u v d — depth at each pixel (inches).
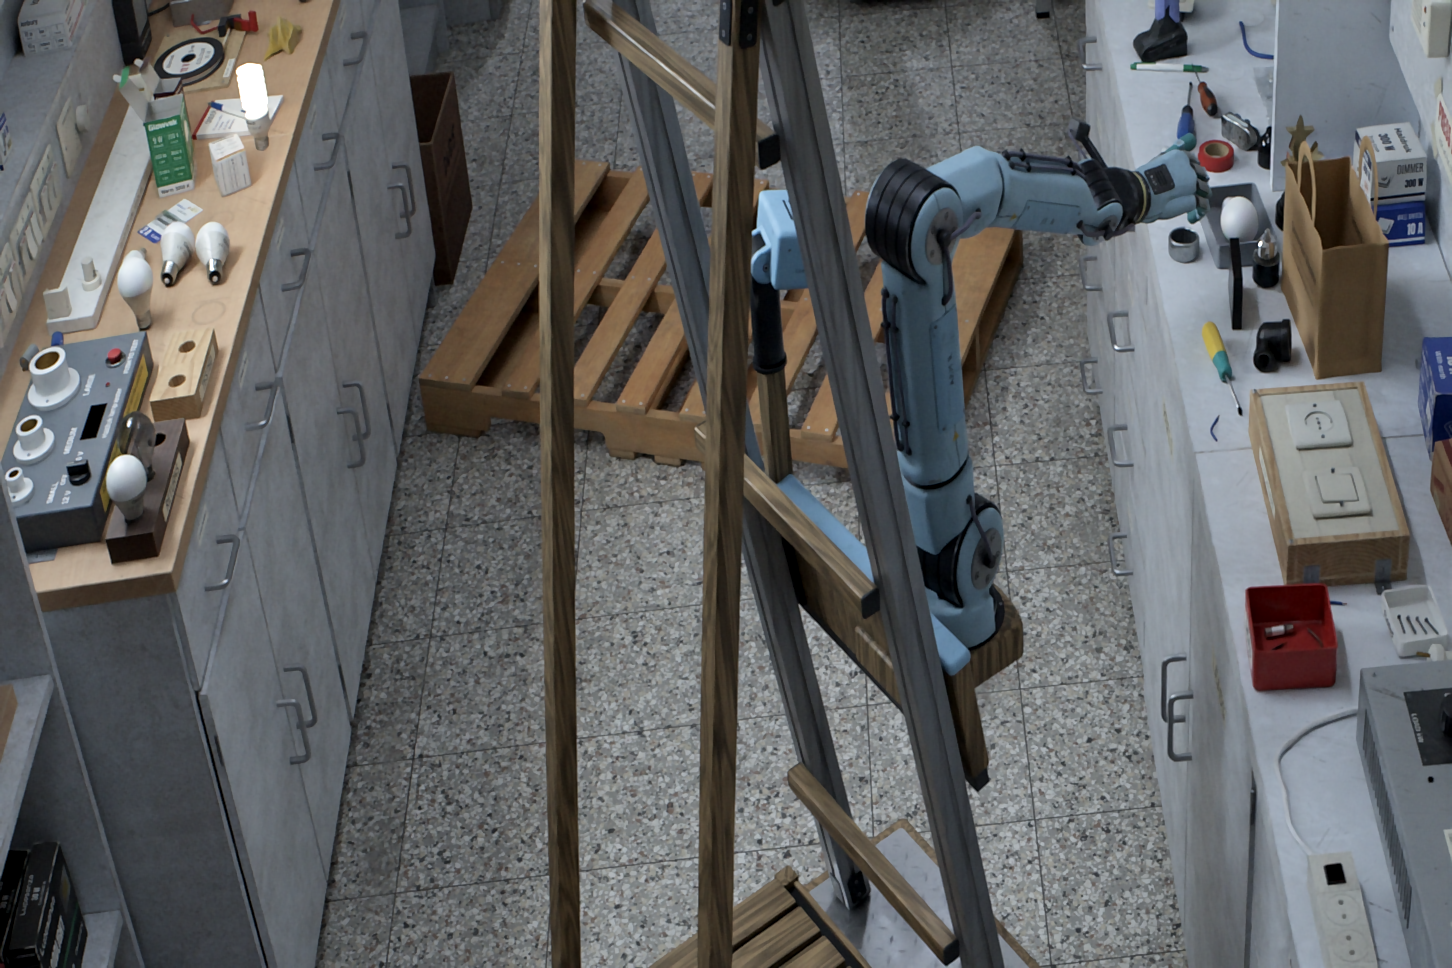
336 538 157.58
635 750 165.04
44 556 119.22
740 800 161.95
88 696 122.28
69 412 124.16
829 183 97.74
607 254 198.00
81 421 123.57
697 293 115.82
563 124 105.75
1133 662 171.57
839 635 128.93
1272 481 119.38
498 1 237.06
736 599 104.91
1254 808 116.25
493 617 174.26
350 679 160.00
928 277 110.12
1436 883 99.69
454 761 164.19
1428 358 124.53
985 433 189.17
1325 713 111.96
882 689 127.81
